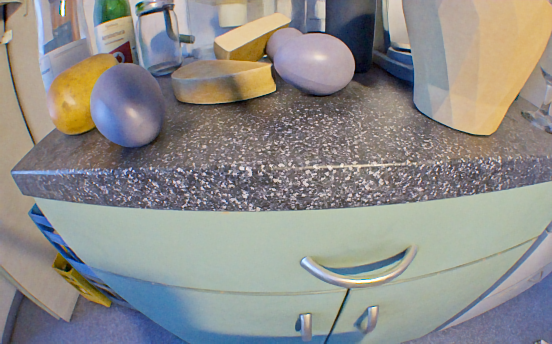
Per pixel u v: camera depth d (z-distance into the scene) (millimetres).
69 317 551
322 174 133
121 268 219
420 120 183
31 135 531
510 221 210
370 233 184
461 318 563
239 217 163
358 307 295
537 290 691
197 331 380
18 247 380
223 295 248
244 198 140
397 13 323
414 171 136
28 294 353
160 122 137
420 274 249
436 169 137
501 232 222
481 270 289
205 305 273
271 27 294
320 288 241
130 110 116
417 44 163
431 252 218
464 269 268
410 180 140
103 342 541
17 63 347
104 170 123
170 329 396
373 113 190
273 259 198
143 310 321
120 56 259
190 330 380
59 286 565
